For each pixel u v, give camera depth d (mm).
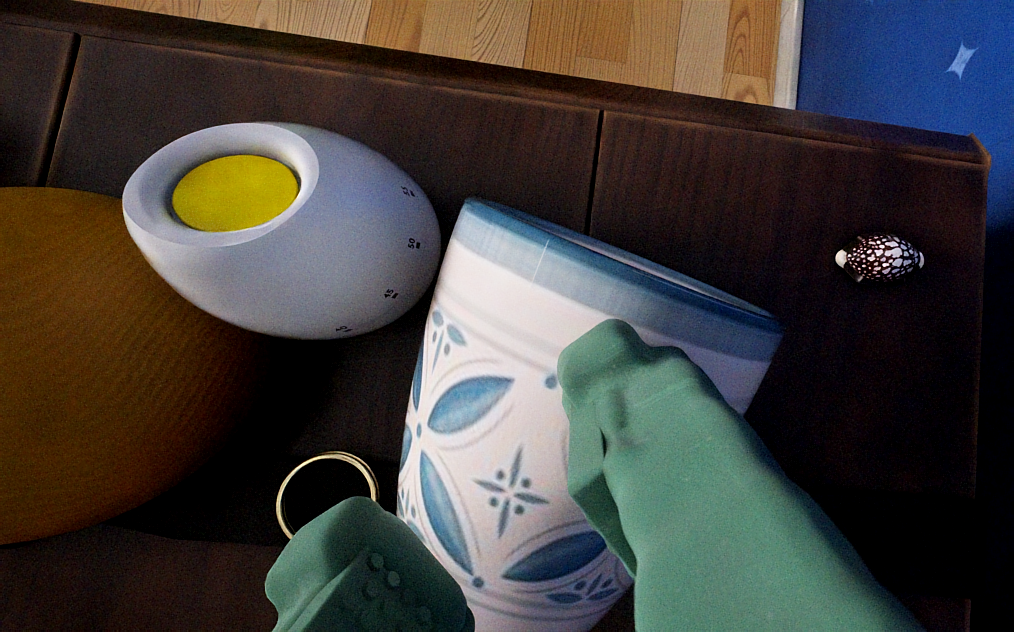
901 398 202
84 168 179
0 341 113
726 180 203
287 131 125
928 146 216
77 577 167
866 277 200
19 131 177
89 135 180
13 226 124
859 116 482
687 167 202
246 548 173
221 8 676
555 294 104
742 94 742
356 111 190
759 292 200
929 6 385
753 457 51
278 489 173
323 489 174
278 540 171
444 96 194
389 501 176
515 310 106
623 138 200
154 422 132
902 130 223
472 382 110
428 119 193
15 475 117
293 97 188
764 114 214
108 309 126
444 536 115
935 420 202
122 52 184
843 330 202
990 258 291
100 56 183
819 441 197
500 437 108
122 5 663
